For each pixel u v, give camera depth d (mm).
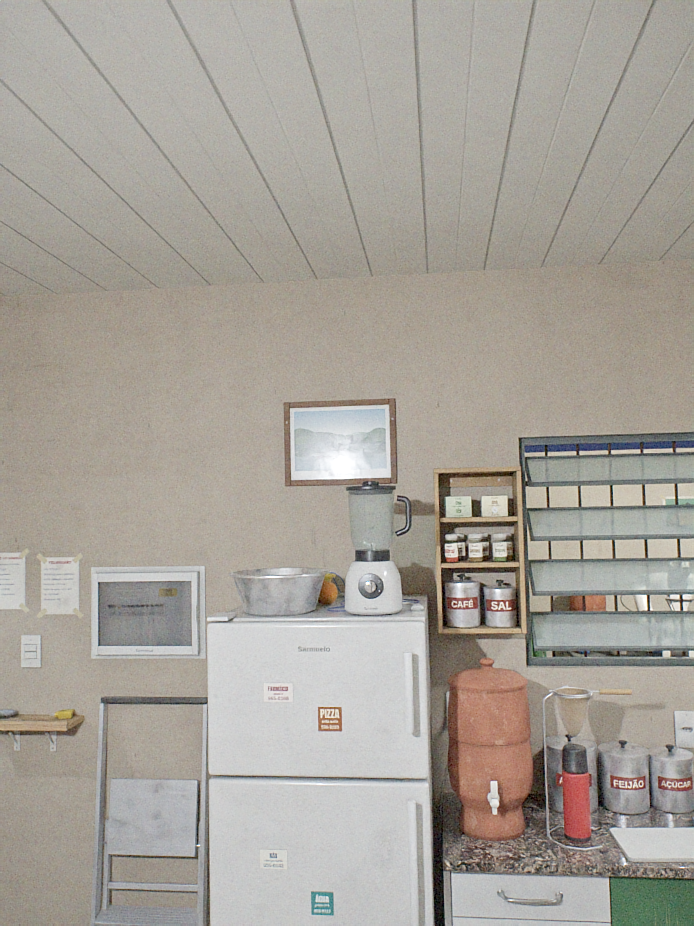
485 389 2760
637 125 1738
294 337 2850
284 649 2119
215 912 2100
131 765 2830
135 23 1337
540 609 5753
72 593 2891
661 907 2137
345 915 2061
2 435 2959
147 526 2873
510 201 2157
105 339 2933
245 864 2098
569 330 2738
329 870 2072
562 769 2487
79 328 2947
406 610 2295
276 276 2802
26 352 2966
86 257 2550
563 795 2303
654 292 2712
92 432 2918
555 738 2594
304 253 2557
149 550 2867
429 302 2801
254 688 2123
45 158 1836
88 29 1351
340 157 1864
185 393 2885
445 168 1937
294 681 2111
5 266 2624
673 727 2625
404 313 2809
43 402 2947
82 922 2818
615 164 1935
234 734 2122
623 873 2116
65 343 2950
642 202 2184
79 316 2950
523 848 2236
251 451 2845
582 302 2739
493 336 2768
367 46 1418
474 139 1787
